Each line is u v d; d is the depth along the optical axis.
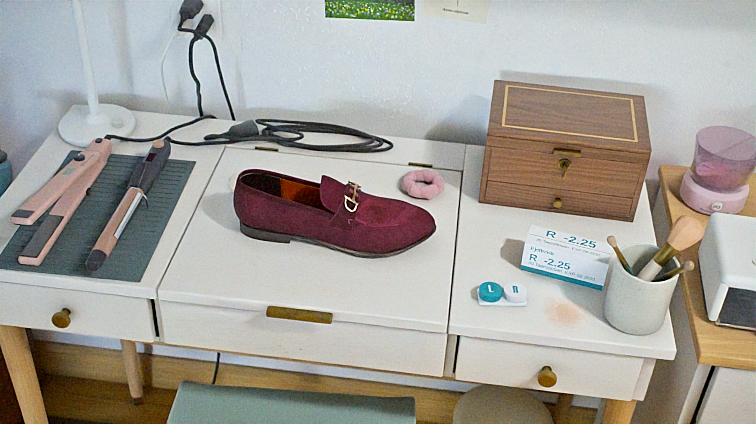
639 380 1.263
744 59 1.456
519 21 1.466
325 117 1.621
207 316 1.274
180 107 1.648
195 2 1.492
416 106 1.584
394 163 1.518
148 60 1.599
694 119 1.530
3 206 1.384
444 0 1.460
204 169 1.482
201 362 2.036
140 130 1.568
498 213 1.417
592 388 1.261
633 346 1.198
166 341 1.315
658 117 1.536
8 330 1.377
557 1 1.438
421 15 1.482
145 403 2.052
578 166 1.366
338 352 1.283
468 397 1.753
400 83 1.561
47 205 1.273
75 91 1.657
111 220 1.300
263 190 1.362
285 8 1.505
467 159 1.534
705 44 1.449
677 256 1.362
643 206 1.446
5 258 1.285
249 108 1.631
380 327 1.244
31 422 1.507
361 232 1.297
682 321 1.334
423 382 1.994
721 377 1.217
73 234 1.331
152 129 1.572
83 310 1.299
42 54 1.619
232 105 1.632
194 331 1.296
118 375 2.084
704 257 1.298
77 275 1.263
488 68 1.523
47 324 1.326
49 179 1.444
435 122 1.598
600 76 1.505
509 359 1.248
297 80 1.584
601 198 1.392
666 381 1.388
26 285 1.284
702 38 1.444
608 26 1.452
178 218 1.377
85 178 1.419
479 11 1.464
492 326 1.216
